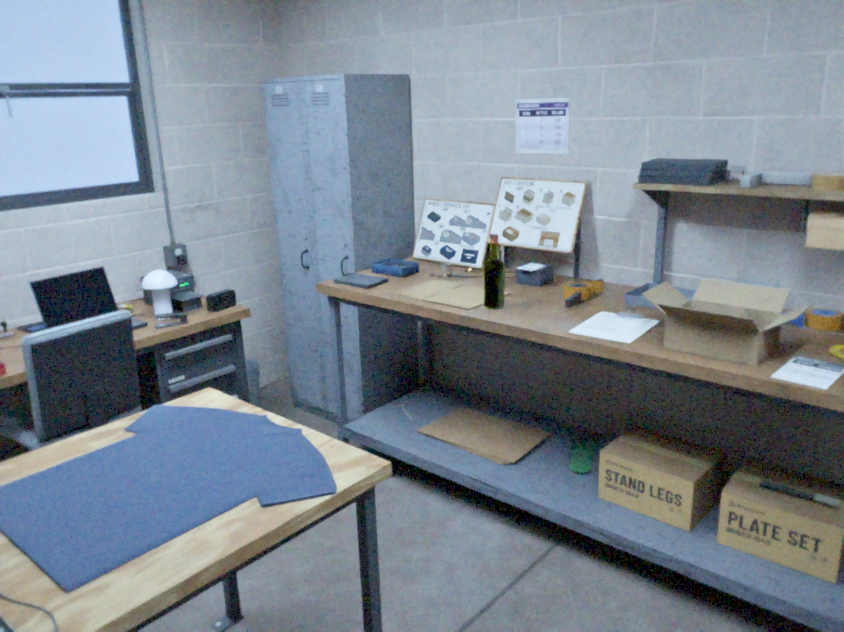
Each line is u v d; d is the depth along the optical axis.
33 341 2.630
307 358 3.909
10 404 3.331
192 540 1.489
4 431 2.900
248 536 1.496
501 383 3.632
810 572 2.265
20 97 3.224
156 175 3.731
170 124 3.686
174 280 3.302
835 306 2.535
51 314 3.120
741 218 2.672
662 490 2.536
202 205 3.905
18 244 3.237
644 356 2.235
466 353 3.740
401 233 3.689
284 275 3.866
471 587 2.564
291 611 2.473
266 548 1.514
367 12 3.629
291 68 4.103
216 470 1.760
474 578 2.611
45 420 2.715
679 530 2.518
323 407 3.920
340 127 3.311
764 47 2.490
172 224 3.790
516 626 2.370
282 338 4.491
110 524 1.548
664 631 2.328
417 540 2.845
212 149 3.894
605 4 2.820
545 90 3.077
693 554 2.386
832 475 2.679
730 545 2.413
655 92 2.770
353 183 3.375
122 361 2.913
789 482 2.424
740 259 2.711
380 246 3.587
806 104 2.444
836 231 2.291
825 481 2.424
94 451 1.878
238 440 1.913
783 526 2.283
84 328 2.755
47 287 3.127
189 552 1.450
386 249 3.624
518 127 3.204
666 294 2.350
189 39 3.686
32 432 2.841
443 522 2.959
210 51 3.786
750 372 2.060
